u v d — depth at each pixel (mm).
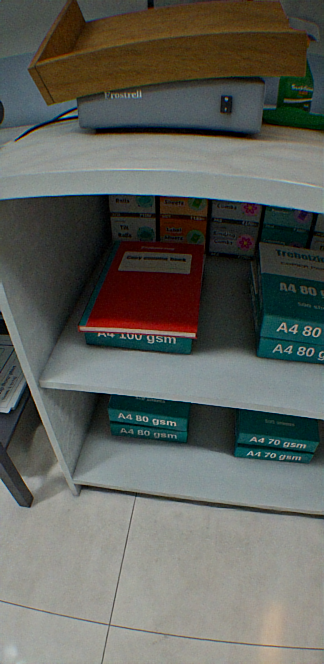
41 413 777
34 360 680
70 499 1078
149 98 402
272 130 493
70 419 930
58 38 373
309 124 521
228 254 957
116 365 727
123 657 840
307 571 949
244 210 846
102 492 1090
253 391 687
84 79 371
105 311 697
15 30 586
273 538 1005
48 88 382
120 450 1052
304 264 759
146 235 947
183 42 312
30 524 1034
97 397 1150
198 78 366
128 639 864
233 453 1043
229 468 1016
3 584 936
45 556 983
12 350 1133
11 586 934
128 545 1001
